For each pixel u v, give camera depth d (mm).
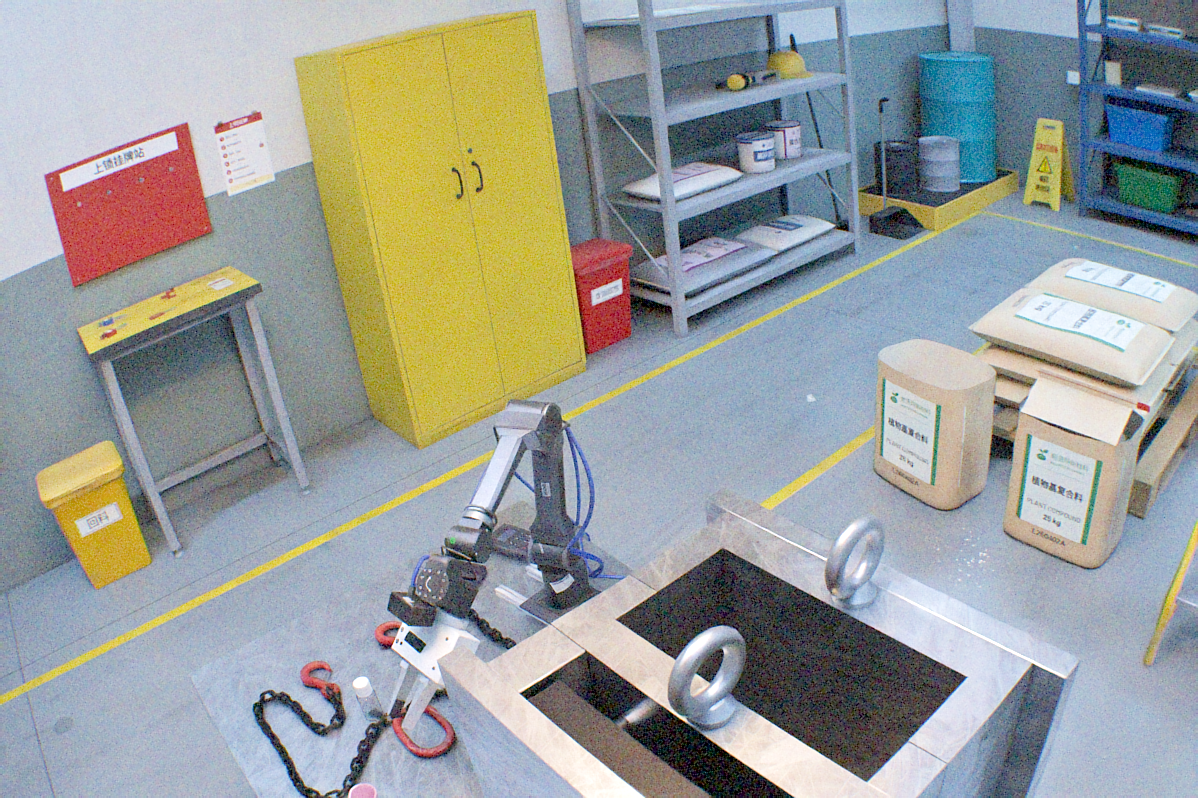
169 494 3489
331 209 3504
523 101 3527
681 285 4263
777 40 4914
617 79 4356
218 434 3573
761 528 1027
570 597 1731
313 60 3127
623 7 4239
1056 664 754
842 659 910
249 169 3329
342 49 2971
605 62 4278
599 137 4397
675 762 833
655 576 977
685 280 4402
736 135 4636
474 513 1422
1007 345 2997
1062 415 2413
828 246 4926
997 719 743
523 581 1880
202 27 3001
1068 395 2438
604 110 4209
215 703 1614
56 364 3017
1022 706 792
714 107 4071
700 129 4812
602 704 912
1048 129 5520
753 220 5295
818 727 990
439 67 3242
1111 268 3286
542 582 1866
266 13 3150
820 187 5620
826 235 5060
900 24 5730
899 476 3006
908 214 5473
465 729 927
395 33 3370
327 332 3780
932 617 849
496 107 3458
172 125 3060
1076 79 5436
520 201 3670
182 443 3473
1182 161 4605
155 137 3016
